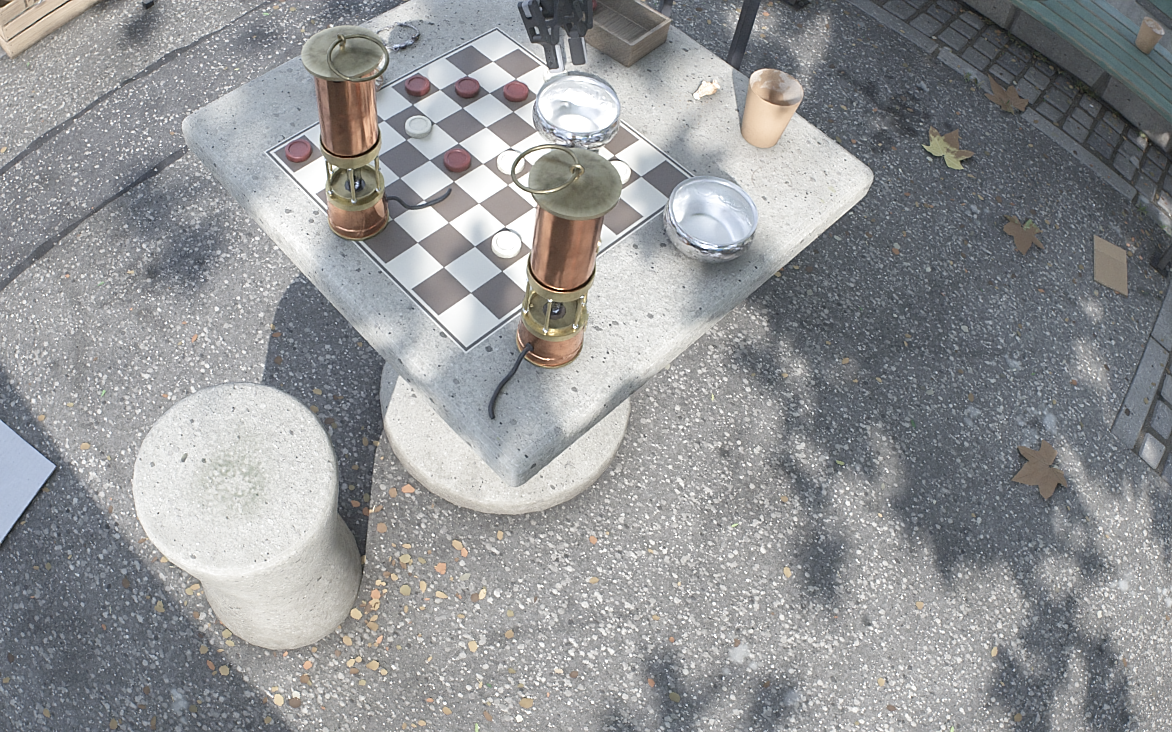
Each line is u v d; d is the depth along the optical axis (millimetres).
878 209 2294
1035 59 2819
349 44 917
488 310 1091
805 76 2548
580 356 1072
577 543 1728
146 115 2197
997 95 2642
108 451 1702
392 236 1135
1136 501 1908
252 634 1497
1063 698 1633
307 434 1304
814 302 2103
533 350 1039
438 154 1217
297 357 1872
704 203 1205
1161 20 2367
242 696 1490
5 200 2005
